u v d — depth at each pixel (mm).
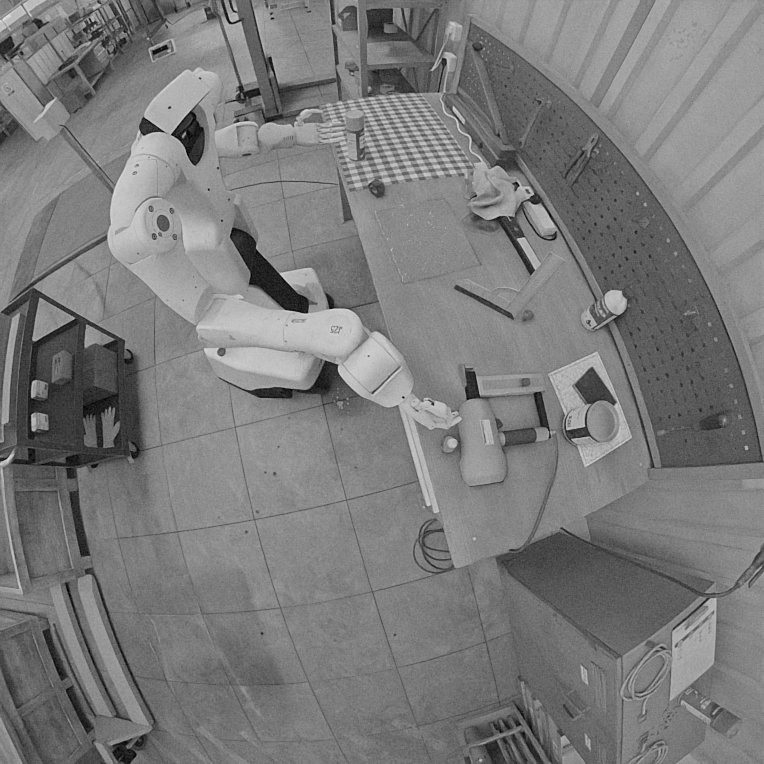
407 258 921
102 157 2245
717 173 400
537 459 786
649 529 915
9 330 852
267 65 1832
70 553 1212
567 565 1078
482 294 860
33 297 867
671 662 435
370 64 1166
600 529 1273
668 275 576
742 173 341
